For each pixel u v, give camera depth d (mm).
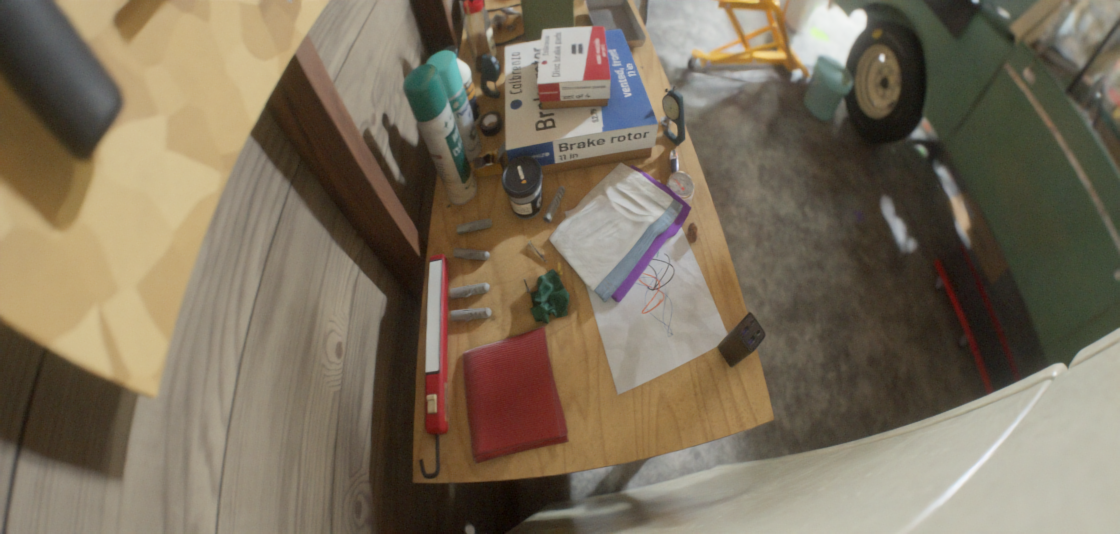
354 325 480
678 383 487
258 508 231
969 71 971
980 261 1411
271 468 263
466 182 627
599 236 589
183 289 140
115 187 90
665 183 657
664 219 595
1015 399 151
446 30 865
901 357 1239
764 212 1654
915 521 116
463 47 924
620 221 601
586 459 446
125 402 117
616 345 518
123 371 88
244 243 272
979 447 134
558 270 582
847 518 174
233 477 210
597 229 596
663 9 2621
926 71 1324
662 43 2367
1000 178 886
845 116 2011
